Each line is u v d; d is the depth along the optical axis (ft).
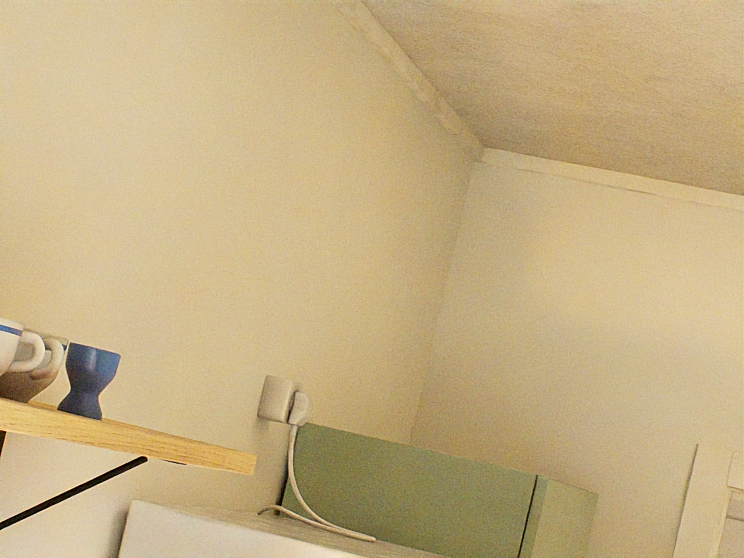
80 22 6.183
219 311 8.034
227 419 8.406
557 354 11.643
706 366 11.400
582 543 10.644
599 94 9.654
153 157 7.015
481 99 10.484
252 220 8.206
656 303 11.537
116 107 6.603
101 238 6.707
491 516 9.057
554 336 11.665
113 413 7.129
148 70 6.805
